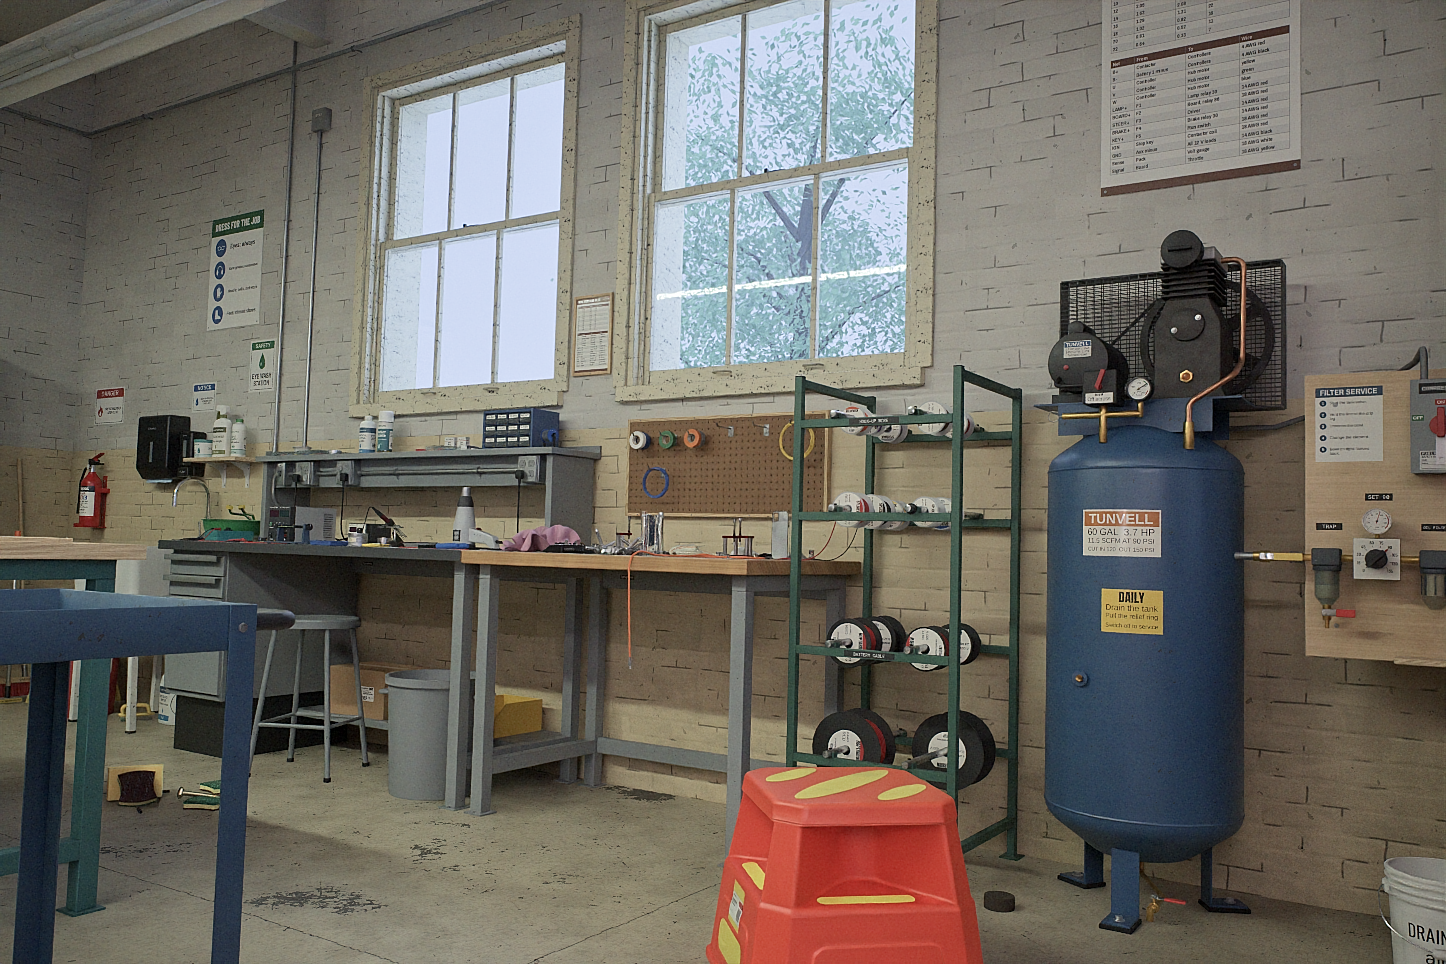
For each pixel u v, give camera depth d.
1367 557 2.770
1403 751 3.060
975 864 3.474
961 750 3.454
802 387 3.505
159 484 6.328
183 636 1.452
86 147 6.935
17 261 6.598
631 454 4.511
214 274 6.166
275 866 3.248
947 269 3.864
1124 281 3.434
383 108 5.553
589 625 4.488
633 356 4.575
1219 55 3.428
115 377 6.643
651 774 4.392
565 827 3.787
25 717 5.692
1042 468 3.642
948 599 3.785
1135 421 3.083
